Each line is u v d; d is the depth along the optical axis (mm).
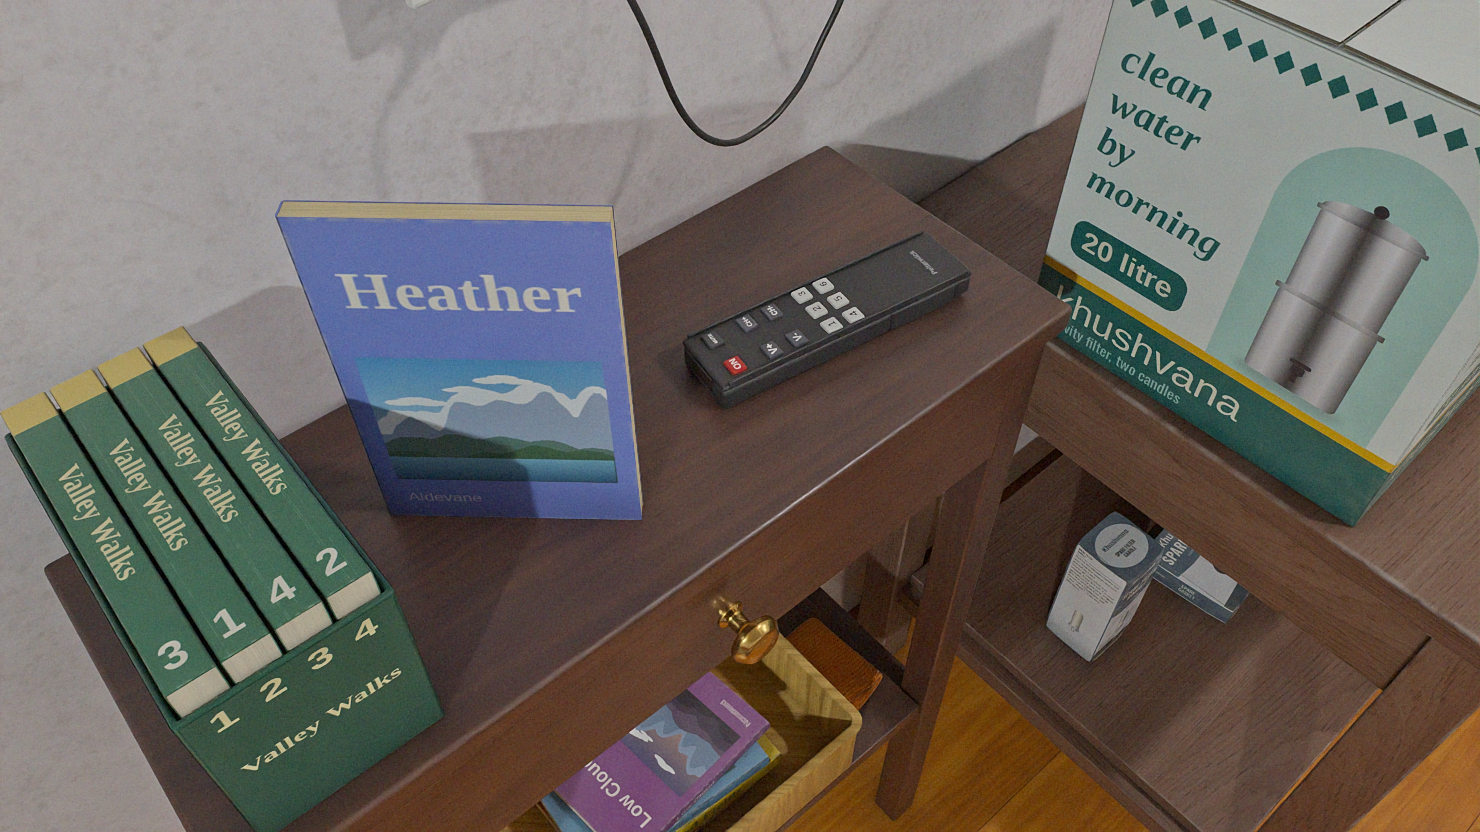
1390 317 694
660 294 779
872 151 965
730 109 815
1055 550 1411
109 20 507
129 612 464
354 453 688
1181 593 1363
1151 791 1218
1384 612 832
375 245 505
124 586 472
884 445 696
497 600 621
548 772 665
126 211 564
